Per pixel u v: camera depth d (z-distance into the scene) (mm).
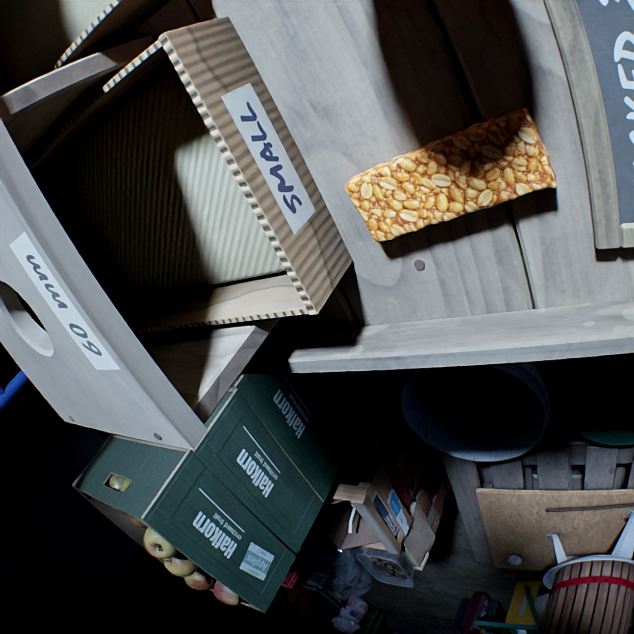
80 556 1543
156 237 364
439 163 231
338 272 301
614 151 184
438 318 317
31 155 326
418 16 193
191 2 233
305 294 272
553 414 1184
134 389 244
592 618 903
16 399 1658
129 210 358
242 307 322
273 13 222
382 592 3385
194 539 746
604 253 228
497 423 1111
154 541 705
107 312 224
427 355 295
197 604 3919
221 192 304
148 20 252
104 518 1675
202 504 774
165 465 769
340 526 1272
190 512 750
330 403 1065
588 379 1047
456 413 1146
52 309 232
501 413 1082
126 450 871
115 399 270
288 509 962
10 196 181
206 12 235
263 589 859
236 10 228
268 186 252
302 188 277
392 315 334
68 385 303
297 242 269
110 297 425
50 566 1478
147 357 242
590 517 1182
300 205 273
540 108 197
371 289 327
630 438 887
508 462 1204
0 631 2261
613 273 232
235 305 331
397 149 251
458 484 1379
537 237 245
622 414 950
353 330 353
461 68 213
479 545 1604
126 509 710
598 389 1029
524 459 1192
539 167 205
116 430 312
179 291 398
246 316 309
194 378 297
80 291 212
